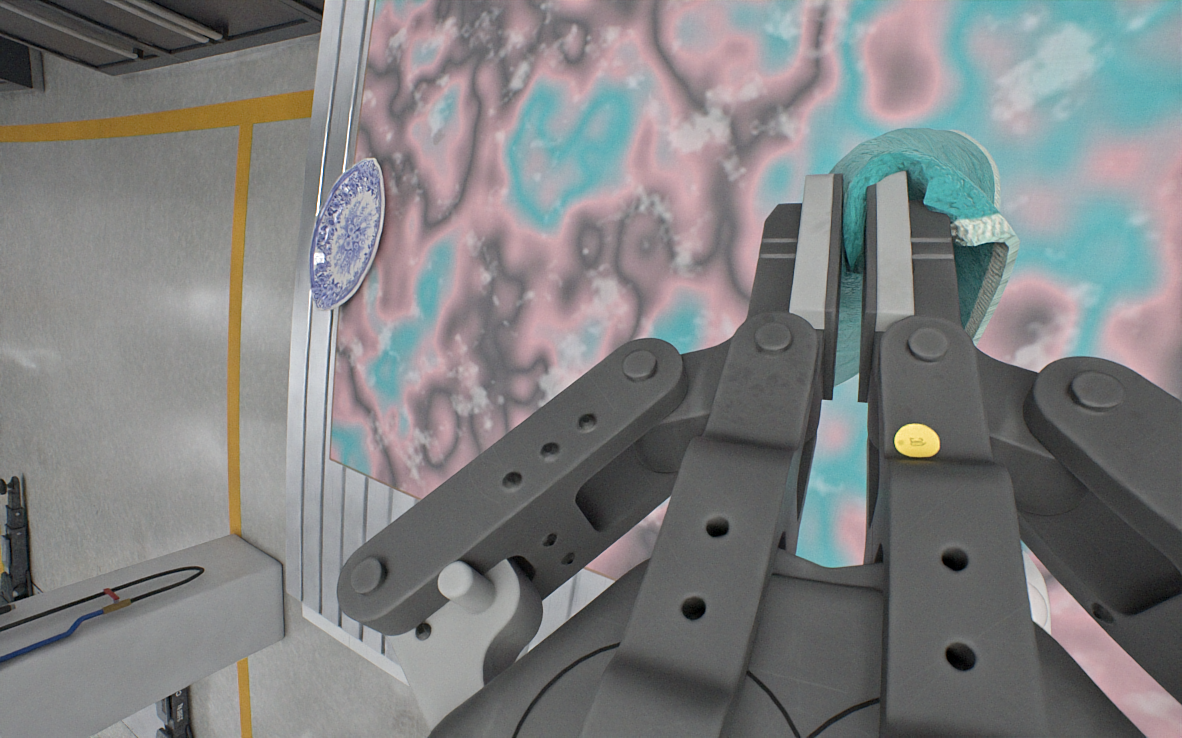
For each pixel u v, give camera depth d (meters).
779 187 0.536
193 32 1.830
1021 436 0.063
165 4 1.698
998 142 0.444
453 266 0.731
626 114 0.602
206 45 2.007
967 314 0.123
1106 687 0.442
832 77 0.501
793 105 0.521
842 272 0.118
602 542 0.091
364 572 0.074
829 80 0.503
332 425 0.876
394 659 0.871
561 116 0.639
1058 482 0.063
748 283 0.561
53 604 1.744
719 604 0.054
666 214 0.593
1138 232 0.406
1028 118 0.432
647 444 0.087
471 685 0.069
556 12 0.628
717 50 0.548
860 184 0.092
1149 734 0.433
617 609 0.064
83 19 1.887
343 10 0.796
